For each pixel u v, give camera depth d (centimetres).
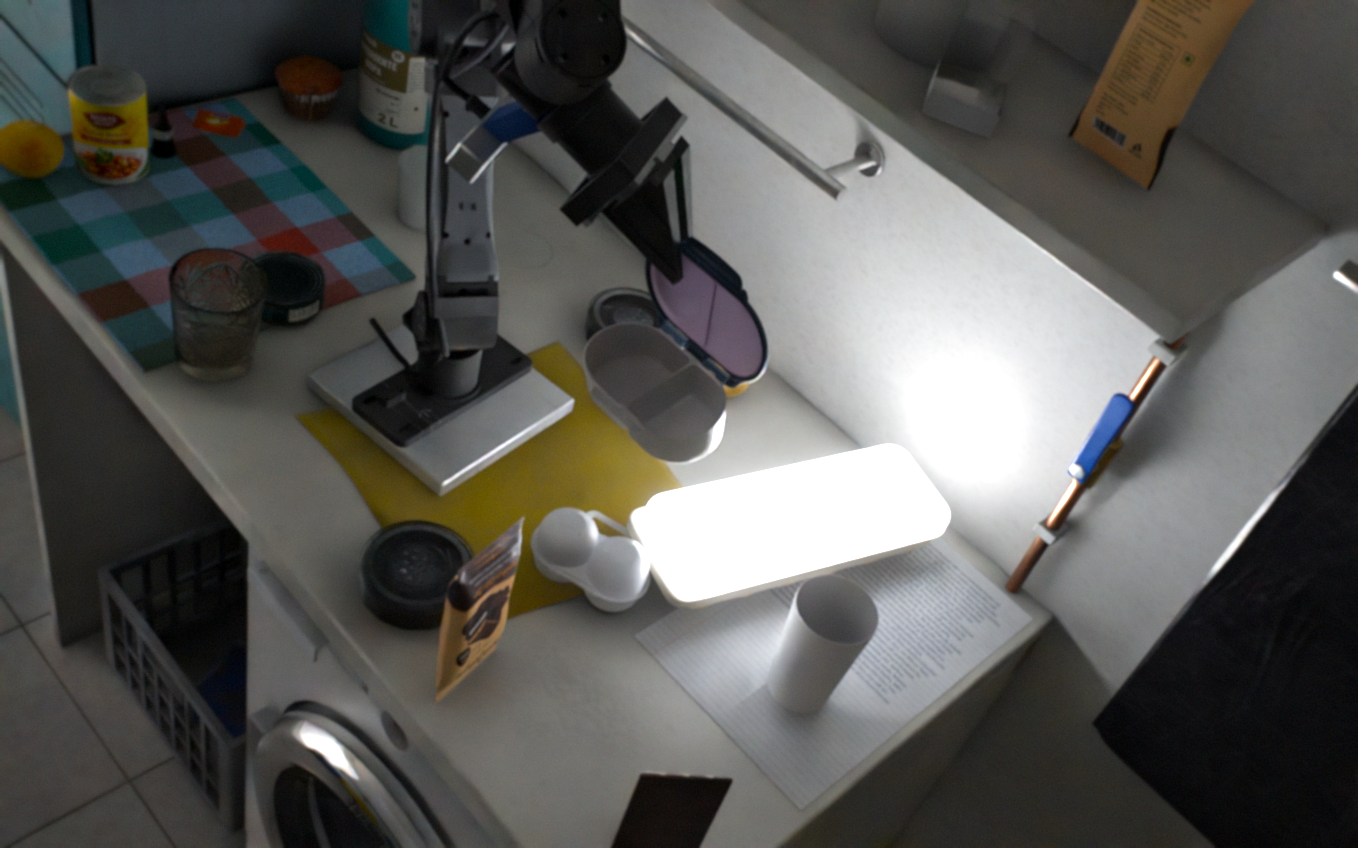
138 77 143.9
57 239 137.4
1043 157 97.9
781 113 137.4
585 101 94.1
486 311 122.9
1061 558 132.6
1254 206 100.5
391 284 145.6
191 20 154.1
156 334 131.7
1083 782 141.6
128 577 205.7
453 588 100.8
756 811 110.8
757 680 120.3
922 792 153.3
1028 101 103.7
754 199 144.6
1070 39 111.6
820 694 116.5
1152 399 118.6
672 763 112.1
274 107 163.8
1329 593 103.5
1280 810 113.6
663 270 102.5
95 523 192.6
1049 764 144.2
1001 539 137.3
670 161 95.8
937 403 136.7
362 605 115.6
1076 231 91.5
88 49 147.7
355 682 131.7
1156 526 123.2
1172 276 90.5
